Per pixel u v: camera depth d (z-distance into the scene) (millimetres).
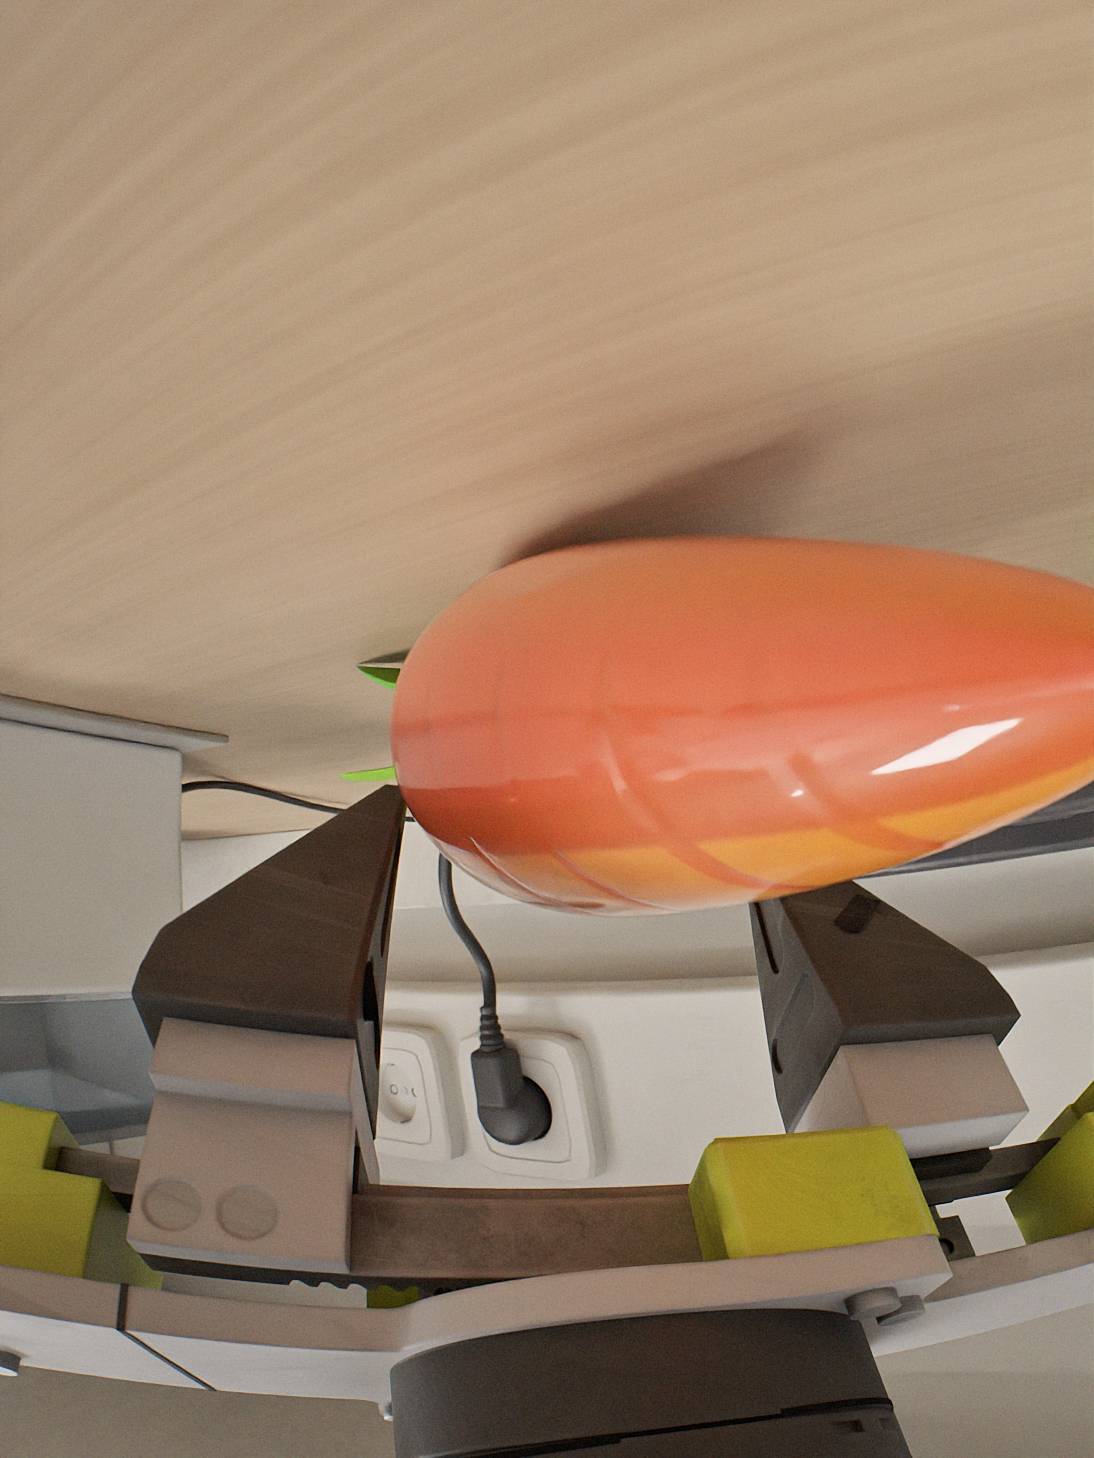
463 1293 59
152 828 204
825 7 53
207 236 57
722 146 64
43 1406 240
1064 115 66
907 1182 85
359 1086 80
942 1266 76
